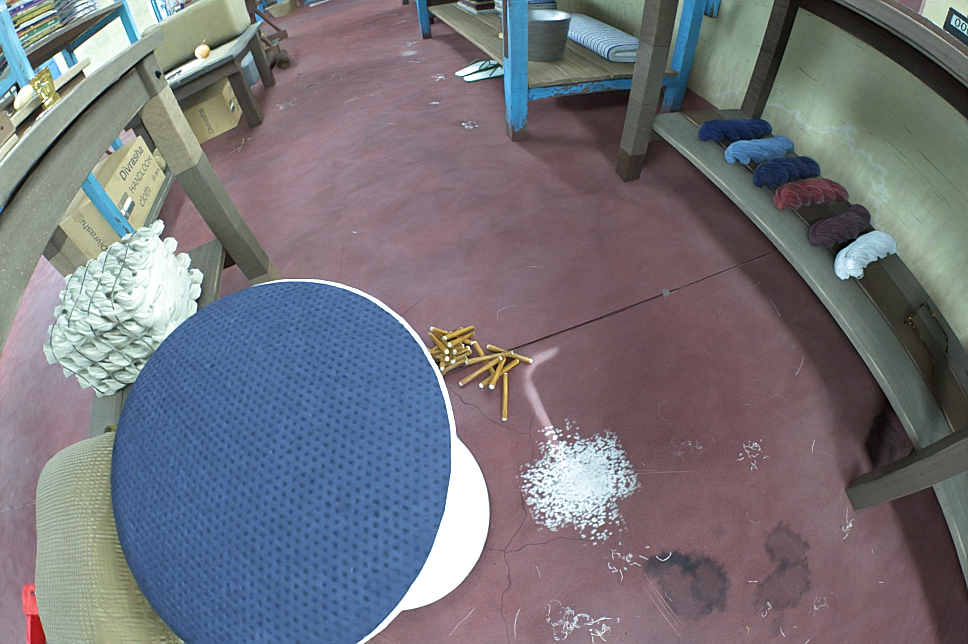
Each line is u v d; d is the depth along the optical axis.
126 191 0.835
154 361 0.276
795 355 0.767
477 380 0.766
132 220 0.864
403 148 1.252
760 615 0.477
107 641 0.176
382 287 0.905
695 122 0.976
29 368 0.774
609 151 1.210
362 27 2.458
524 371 0.775
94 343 0.441
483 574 0.565
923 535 0.471
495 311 0.857
